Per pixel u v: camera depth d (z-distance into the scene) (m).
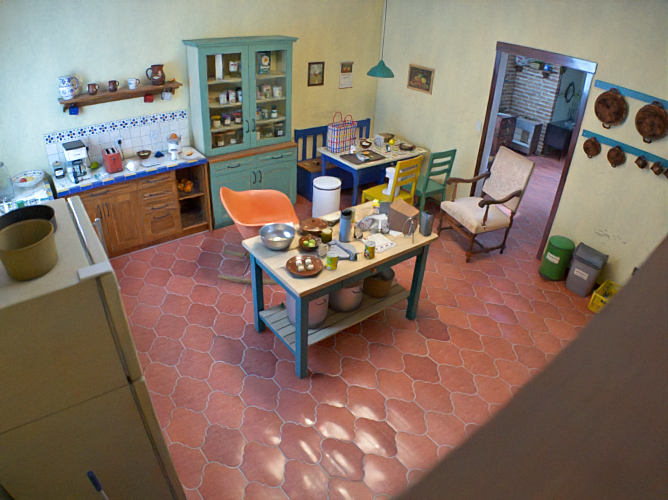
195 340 3.389
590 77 3.665
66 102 3.525
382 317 3.764
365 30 5.463
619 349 0.358
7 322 1.107
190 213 4.964
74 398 1.358
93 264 1.321
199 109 4.318
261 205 4.242
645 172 3.518
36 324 1.170
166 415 2.746
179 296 3.855
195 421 2.729
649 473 0.246
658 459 0.255
